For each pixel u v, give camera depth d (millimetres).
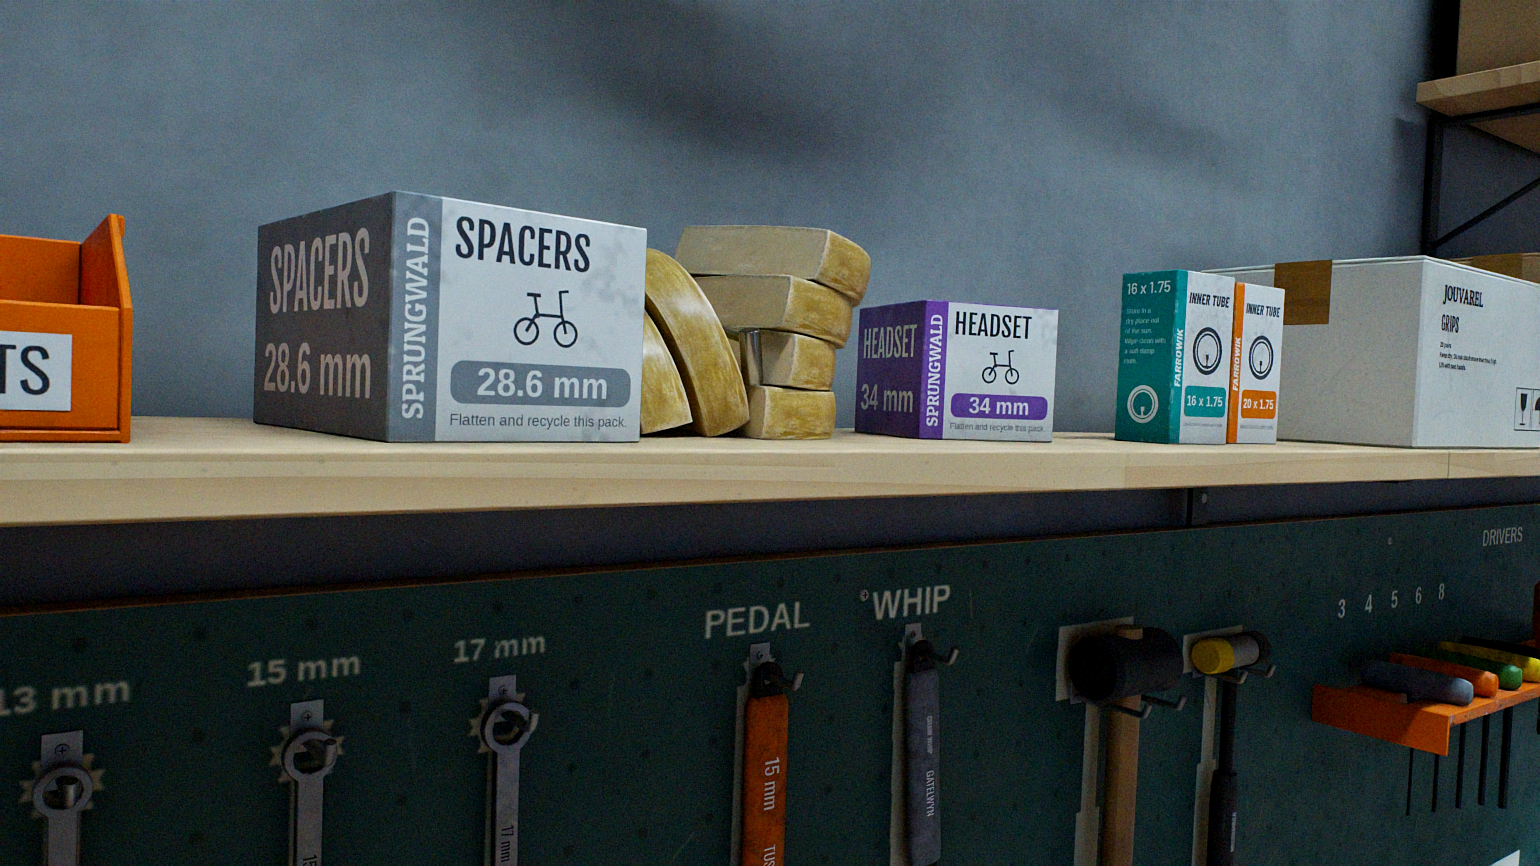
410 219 396
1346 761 1230
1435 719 1080
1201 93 1041
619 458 417
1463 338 895
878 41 799
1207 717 1058
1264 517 1147
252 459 340
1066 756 932
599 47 667
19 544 506
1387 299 868
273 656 551
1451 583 1369
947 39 840
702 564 703
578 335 445
